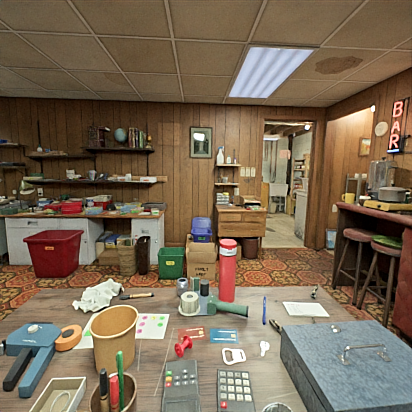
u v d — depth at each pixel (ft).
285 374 1.700
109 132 10.321
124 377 1.350
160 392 1.545
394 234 6.760
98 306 2.428
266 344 1.982
